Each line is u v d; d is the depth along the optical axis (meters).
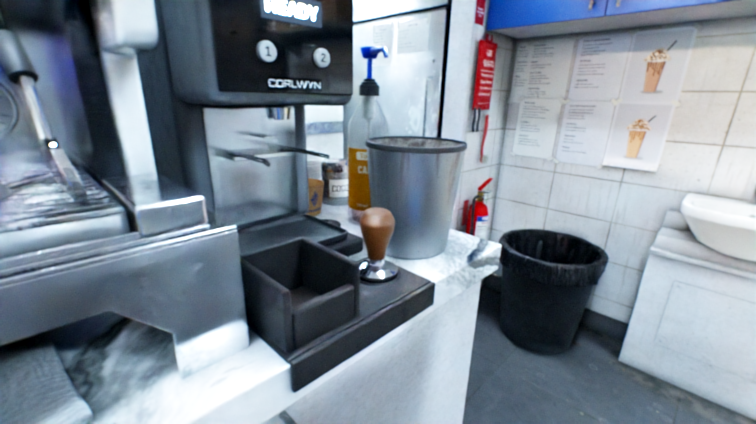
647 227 1.621
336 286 0.382
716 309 1.362
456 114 1.710
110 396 0.276
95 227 0.236
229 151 0.458
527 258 1.541
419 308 0.434
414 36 1.807
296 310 0.314
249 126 0.479
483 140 1.828
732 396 1.386
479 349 1.704
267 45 0.358
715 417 1.362
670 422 1.336
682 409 1.394
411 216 0.493
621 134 1.612
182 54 0.365
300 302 0.397
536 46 1.787
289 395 0.321
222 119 0.452
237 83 0.351
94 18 0.295
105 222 0.240
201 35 0.328
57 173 0.227
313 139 3.438
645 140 1.556
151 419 0.257
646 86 1.517
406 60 1.873
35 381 0.274
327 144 3.572
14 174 0.334
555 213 1.895
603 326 1.832
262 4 0.349
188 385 0.288
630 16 1.319
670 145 1.504
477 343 1.746
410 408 0.538
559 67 1.735
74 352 0.322
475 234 1.842
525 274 1.561
